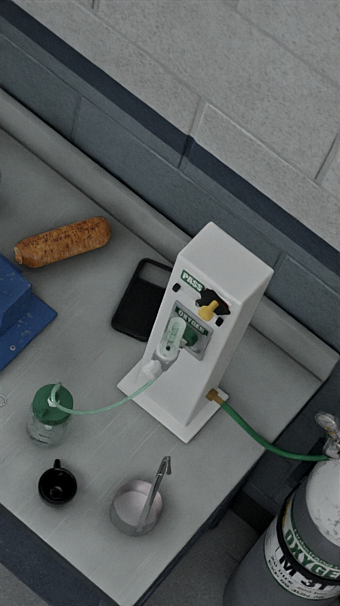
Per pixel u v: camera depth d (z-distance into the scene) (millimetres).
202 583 3168
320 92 1919
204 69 2063
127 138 2357
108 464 2310
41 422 2213
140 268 2467
